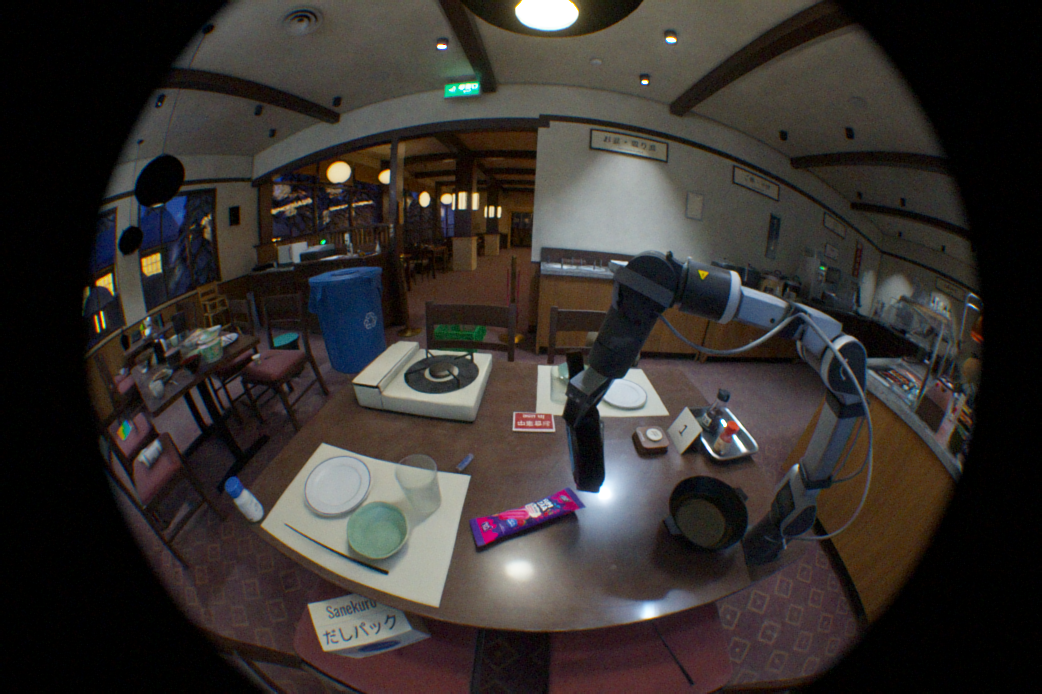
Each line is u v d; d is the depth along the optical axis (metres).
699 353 2.600
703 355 2.518
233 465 0.772
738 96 1.372
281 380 1.153
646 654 0.245
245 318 2.684
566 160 2.381
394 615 0.248
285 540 0.234
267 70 0.654
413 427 0.591
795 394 1.878
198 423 0.778
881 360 0.721
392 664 0.191
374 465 0.461
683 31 0.838
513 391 0.774
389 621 0.233
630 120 2.159
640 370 0.924
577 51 1.404
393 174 2.425
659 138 2.212
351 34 0.789
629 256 2.724
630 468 0.508
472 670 0.236
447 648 0.268
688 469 0.490
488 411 0.680
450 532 0.355
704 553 0.296
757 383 2.126
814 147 1.433
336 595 0.304
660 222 2.581
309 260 2.347
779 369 2.402
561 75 1.839
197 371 0.549
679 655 0.218
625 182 2.440
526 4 0.321
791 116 1.199
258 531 0.217
